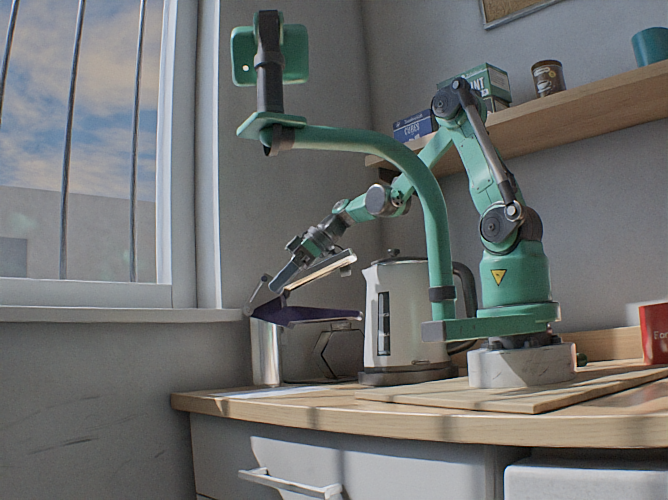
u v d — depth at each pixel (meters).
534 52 1.168
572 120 0.969
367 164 1.207
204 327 1.079
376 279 1.016
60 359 0.875
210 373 1.071
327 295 1.309
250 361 1.138
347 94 1.462
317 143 0.612
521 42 1.192
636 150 0.998
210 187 1.169
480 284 1.247
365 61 1.536
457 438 0.563
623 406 0.481
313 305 1.276
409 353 0.958
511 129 1.014
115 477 0.901
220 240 1.134
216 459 0.917
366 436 0.680
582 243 1.076
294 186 1.290
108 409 0.918
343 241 1.370
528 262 0.702
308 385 1.066
